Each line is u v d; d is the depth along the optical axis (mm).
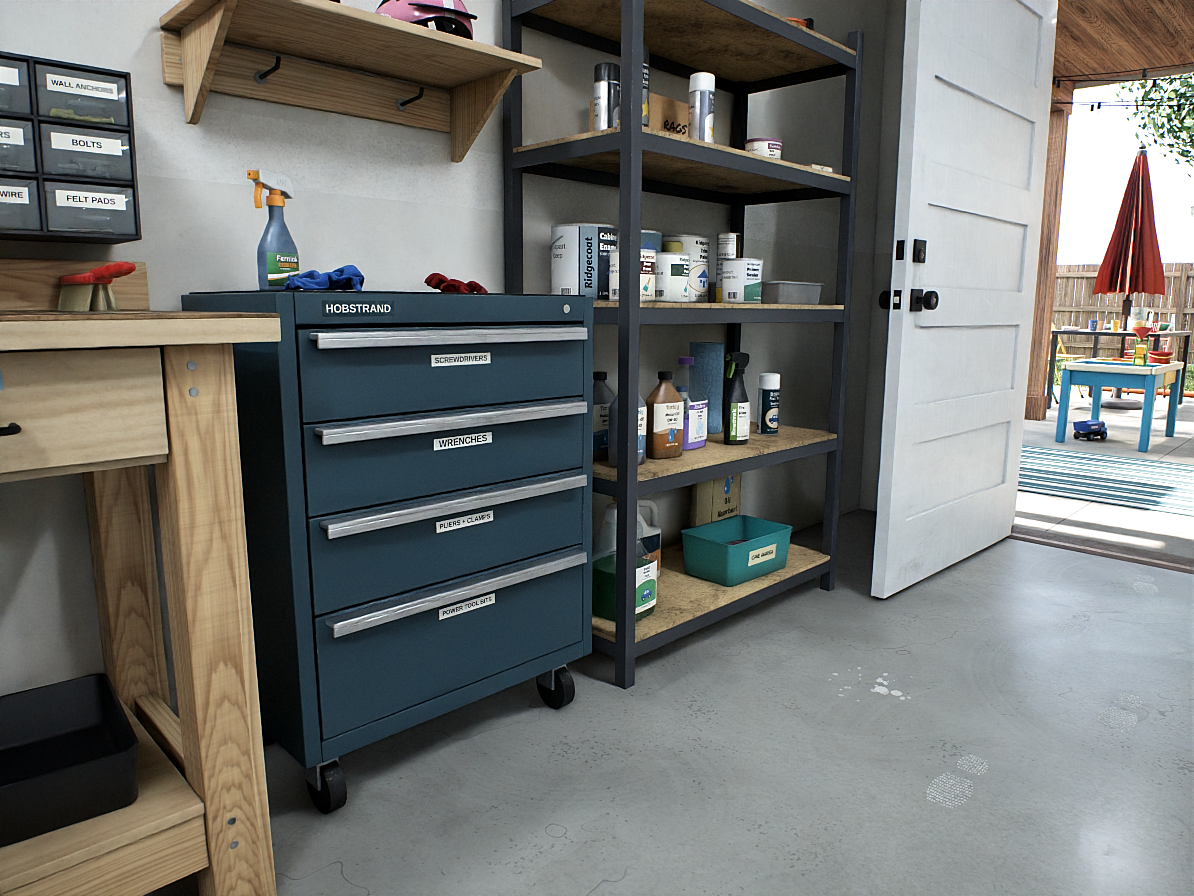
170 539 1091
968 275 2661
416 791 1512
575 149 1837
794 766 1606
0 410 896
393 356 1371
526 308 1567
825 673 2020
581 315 1674
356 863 1309
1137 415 7062
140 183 1466
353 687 1394
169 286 1525
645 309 1814
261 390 1293
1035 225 2989
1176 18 4867
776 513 3185
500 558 1597
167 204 1503
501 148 2034
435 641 1508
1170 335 7038
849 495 3609
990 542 3074
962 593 2591
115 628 1431
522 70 1738
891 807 1471
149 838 1085
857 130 2377
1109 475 4442
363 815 1436
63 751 1241
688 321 1927
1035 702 1866
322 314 1273
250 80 1563
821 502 3433
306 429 1276
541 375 1614
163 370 1028
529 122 2086
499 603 1609
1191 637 2234
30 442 921
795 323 3113
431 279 1778
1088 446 5414
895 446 2426
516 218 2029
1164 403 8020
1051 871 1294
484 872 1294
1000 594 2582
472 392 1498
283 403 1246
